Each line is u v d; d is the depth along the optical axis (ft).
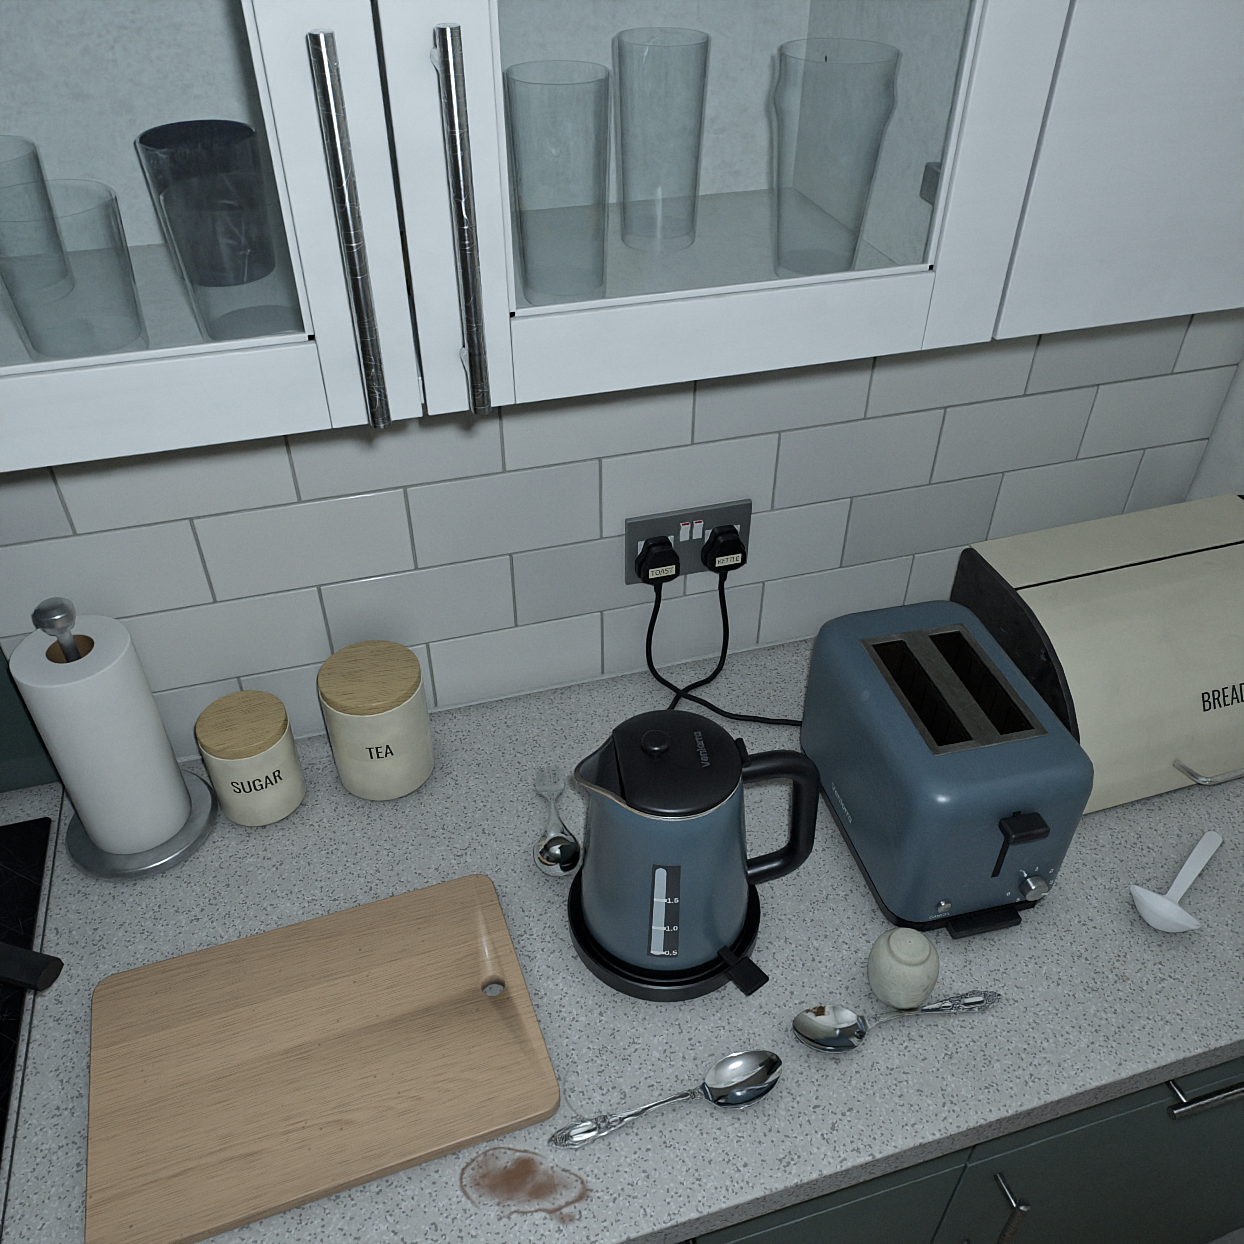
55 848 3.543
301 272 1.931
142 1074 2.871
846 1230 3.399
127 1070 2.879
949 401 3.885
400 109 1.804
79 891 3.396
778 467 3.837
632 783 2.805
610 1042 3.010
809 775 2.969
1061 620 3.604
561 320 2.121
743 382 3.577
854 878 3.460
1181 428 4.322
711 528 3.883
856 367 3.674
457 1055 2.921
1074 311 2.481
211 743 3.390
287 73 1.723
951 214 2.233
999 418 4.003
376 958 3.155
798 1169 2.743
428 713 4.042
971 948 3.259
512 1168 2.737
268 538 3.405
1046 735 3.095
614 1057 2.975
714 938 3.051
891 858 3.167
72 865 3.475
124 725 3.184
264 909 3.348
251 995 3.057
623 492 3.703
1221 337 4.086
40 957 2.788
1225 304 2.604
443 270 1.991
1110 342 3.940
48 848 3.528
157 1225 2.576
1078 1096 2.929
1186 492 4.565
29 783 3.720
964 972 3.194
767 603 4.231
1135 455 4.337
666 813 2.742
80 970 3.175
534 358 2.153
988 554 3.838
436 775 3.796
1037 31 2.048
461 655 3.932
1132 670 3.568
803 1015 3.026
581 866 3.398
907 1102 2.882
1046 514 4.393
